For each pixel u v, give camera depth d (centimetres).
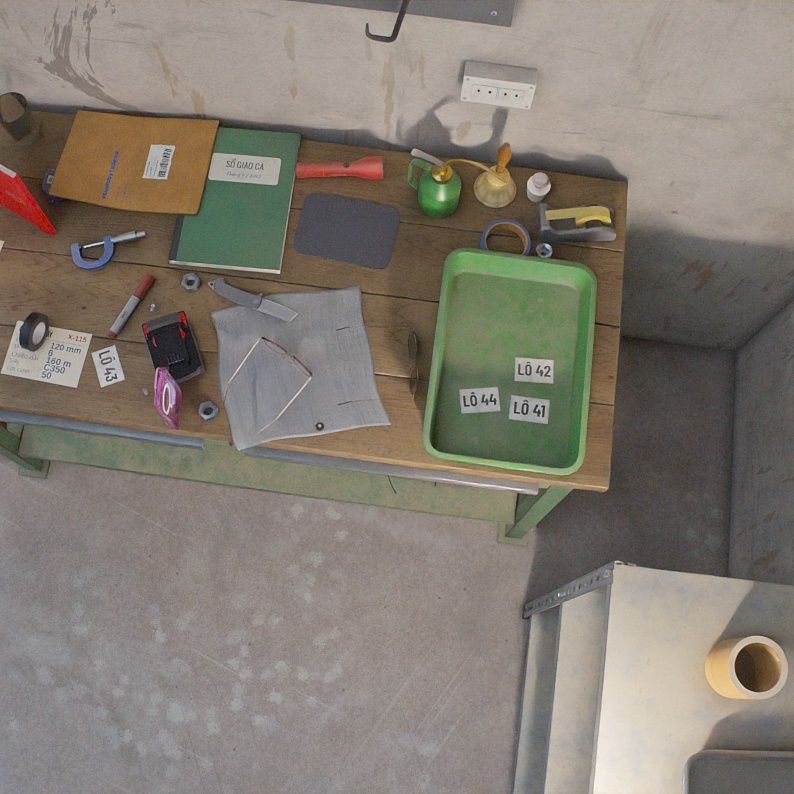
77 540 245.0
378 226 178.7
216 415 167.3
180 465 232.0
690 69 150.6
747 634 150.4
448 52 155.7
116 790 227.1
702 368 262.3
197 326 172.4
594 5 139.6
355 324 172.8
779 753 141.2
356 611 241.3
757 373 244.0
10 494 248.0
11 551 243.7
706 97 156.9
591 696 186.5
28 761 228.5
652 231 204.7
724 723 146.3
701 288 228.2
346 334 172.4
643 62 150.8
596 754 145.0
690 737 145.6
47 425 174.8
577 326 173.5
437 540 247.0
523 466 159.9
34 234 177.2
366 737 232.3
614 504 250.7
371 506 249.3
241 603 241.3
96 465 231.6
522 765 218.9
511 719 234.2
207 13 153.4
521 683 236.9
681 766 144.3
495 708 235.0
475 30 149.3
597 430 168.2
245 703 234.1
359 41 155.9
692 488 252.3
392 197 180.8
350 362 170.9
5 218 178.1
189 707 233.5
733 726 146.2
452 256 170.9
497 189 177.3
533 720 221.9
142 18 156.5
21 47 168.2
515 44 151.3
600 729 145.8
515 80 155.8
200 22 156.0
